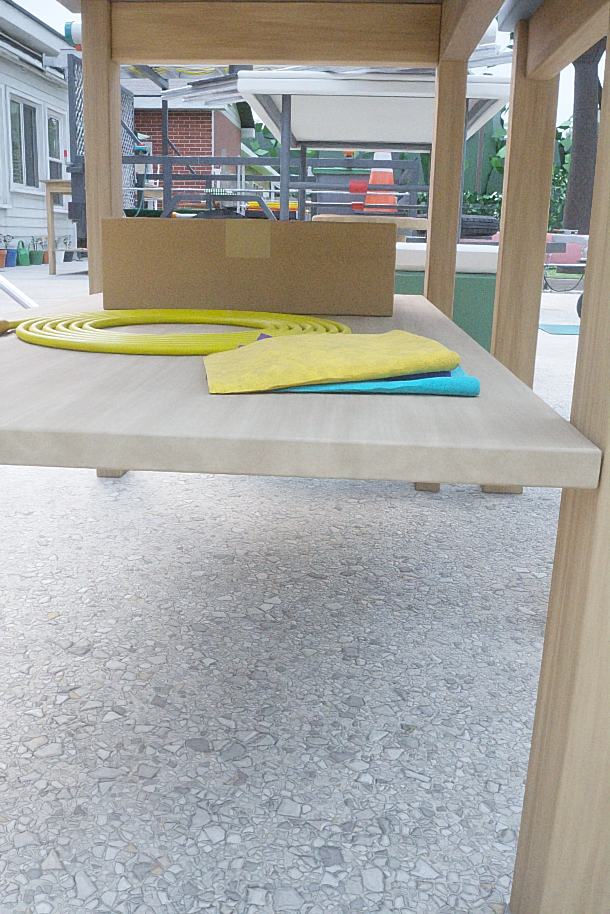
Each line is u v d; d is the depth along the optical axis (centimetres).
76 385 45.1
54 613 84.3
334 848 52.5
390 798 57.5
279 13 113.2
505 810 56.4
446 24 105.8
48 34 963.8
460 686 72.4
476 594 91.6
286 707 68.6
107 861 50.7
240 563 98.7
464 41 100.4
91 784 58.0
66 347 58.5
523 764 61.5
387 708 68.8
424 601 89.5
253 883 49.3
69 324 70.1
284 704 69.0
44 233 1068.4
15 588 89.9
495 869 50.9
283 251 87.7
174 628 81.9
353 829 54.3
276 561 99.6
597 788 38.2
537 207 117.1
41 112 1030.1
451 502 123.8
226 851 52.0
